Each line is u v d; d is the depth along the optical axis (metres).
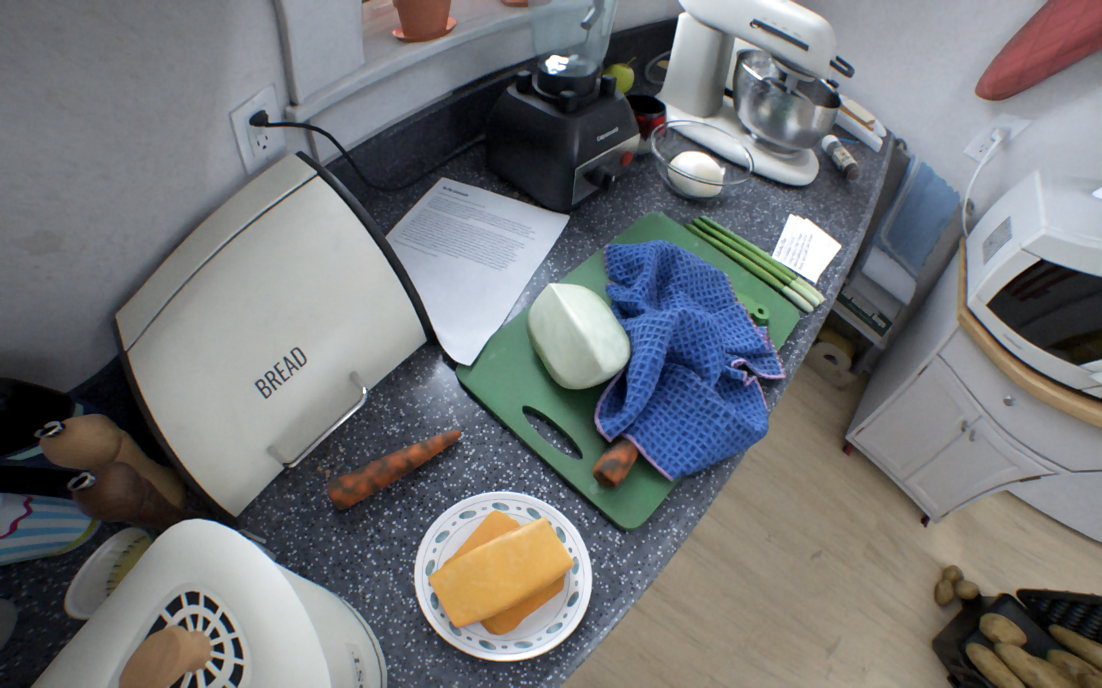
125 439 0.330
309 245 0.448
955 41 0.774
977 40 0.757
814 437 1.547
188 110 0.350
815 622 1.209
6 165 0.287
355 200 0.471
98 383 0.400
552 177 0.643
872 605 1.215
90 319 0.374
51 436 0.273
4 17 0.263
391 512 0.471
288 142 0.525
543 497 0.491
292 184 0.467
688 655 1.177
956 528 1.335
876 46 0.886
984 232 0.855
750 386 0.555
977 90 0.757
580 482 0.490
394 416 0.526
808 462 1.498
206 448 0.384
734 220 0.723
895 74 0.901
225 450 0.402
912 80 0.875
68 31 0.275
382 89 0.574
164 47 0.304
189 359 0.375
